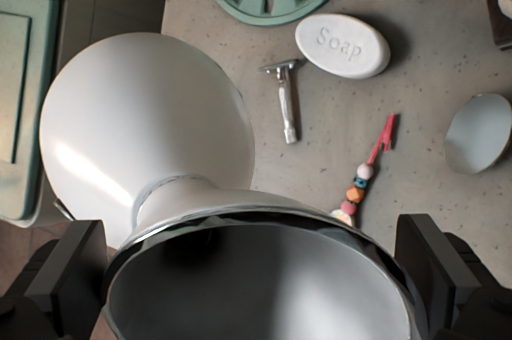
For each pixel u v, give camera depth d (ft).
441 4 1.660
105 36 2.500
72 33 2.339
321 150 1.868
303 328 0.539
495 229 1.600
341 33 1.733
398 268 0.382
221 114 0.829
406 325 0.413
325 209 1.867
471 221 1.632
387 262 0.380
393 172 1.745
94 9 2.417
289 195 1.935
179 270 0.626
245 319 0.588
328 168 1.857
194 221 0.374
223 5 2.027
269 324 0.569
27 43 2.310
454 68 1.645
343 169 1.830
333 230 0.368
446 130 1.660
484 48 1.603
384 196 1.762
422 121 1.695
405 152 1.724
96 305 0.456
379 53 1.649
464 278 0.376
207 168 0.699
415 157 1.709
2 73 2.383
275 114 1.955
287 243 0.542
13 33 2.338
